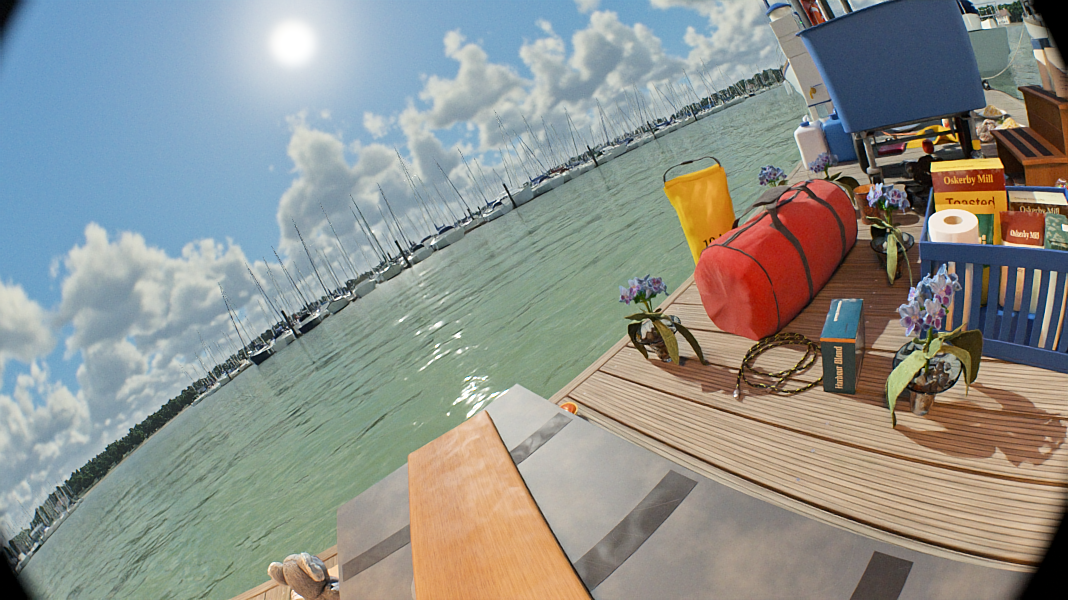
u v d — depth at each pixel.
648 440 0.670
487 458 0.497
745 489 0.440
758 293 0.670
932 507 0.183
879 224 0.566
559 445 0.479
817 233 0.690
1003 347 0.197
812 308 0.709
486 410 0.675
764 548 0.199
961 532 0.116
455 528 0.380
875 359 0.459
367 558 0.392
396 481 0.567
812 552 0.166
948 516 0.151
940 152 0.794
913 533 0.182
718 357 0.782
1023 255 0.139
